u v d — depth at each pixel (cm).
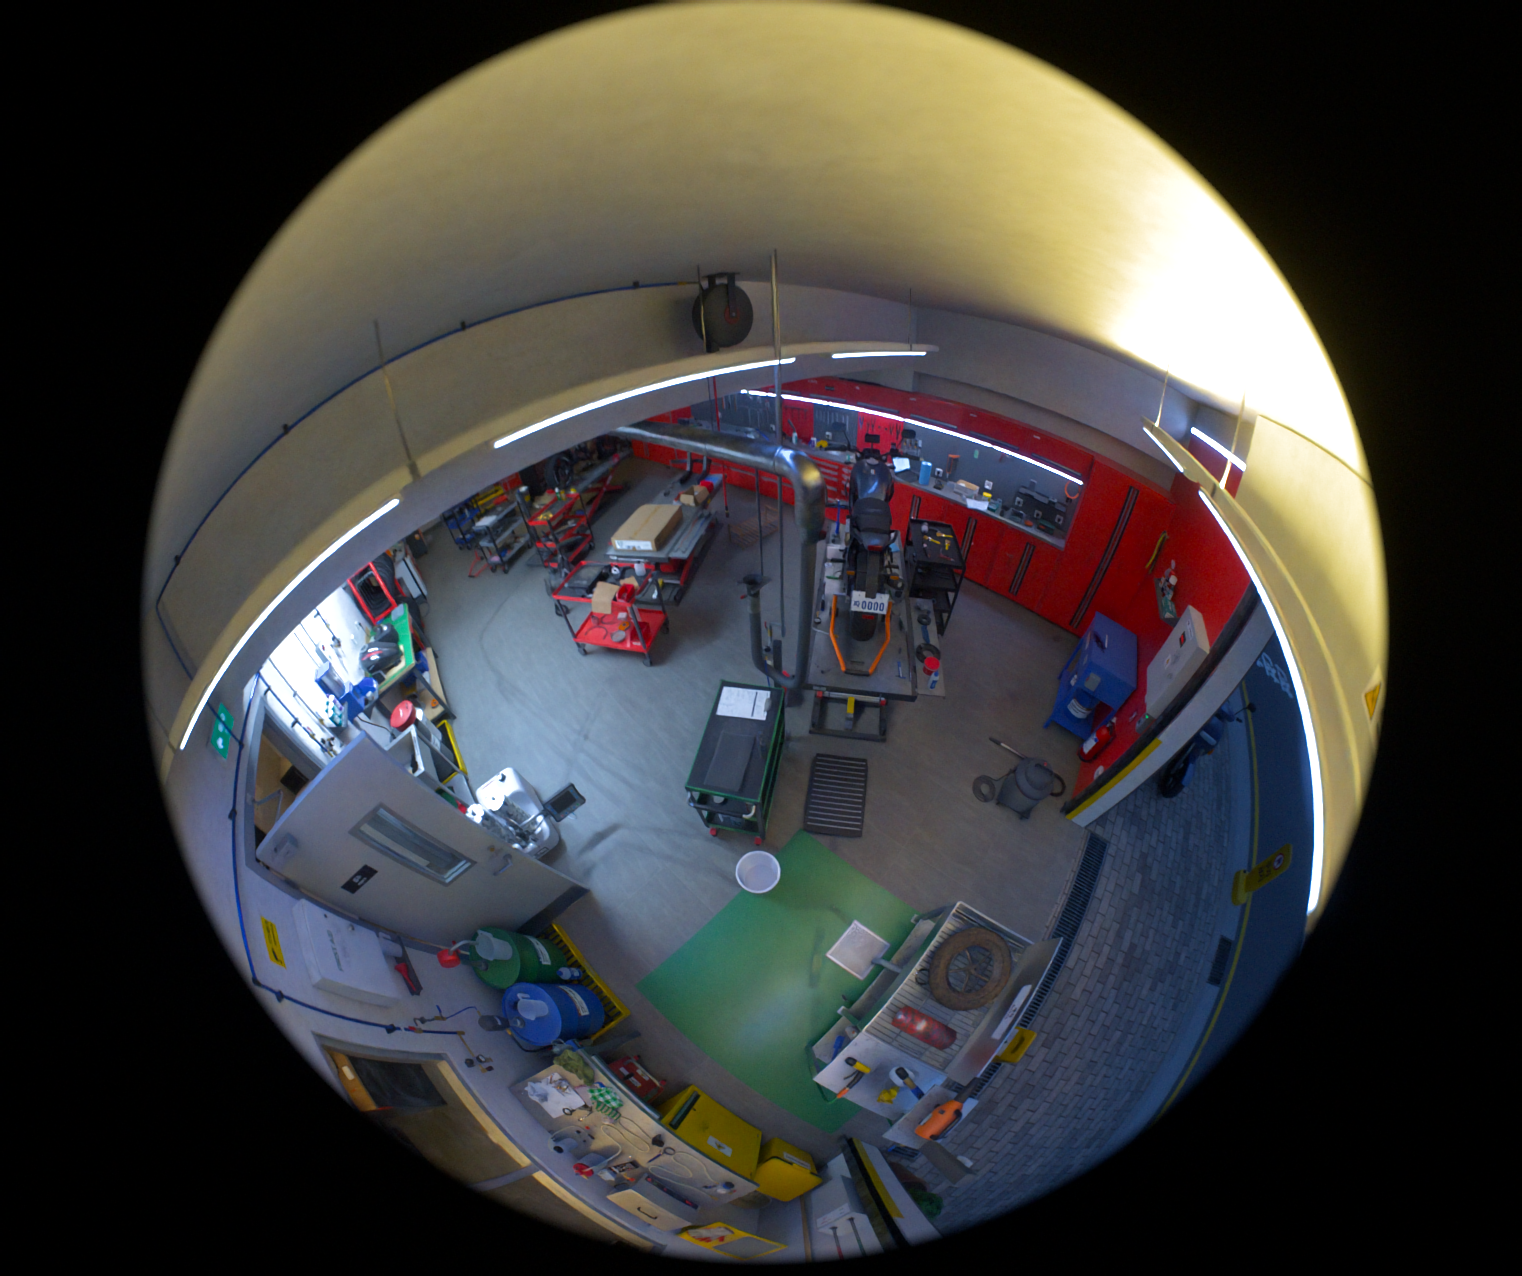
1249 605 81.6
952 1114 44.6
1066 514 349.4
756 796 193.6
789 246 86.4
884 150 20.8
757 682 357.4
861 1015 148.8
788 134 19.2
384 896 89.4
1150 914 143.9
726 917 213.3
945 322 309.4
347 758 73.3
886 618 284.3
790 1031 153.3
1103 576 314.6
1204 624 130.5
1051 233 30.4
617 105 9.1
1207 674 112.7
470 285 50.1
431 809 107.8
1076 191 13.1
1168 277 18.3
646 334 157.9
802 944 197.9
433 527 707.4
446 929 124.7
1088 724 275.4
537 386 133.8
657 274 117.5
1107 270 33.3
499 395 122.6
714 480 514.1
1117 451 266.3
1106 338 118.7
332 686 164.1
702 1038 149.4
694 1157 48.6
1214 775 203.7
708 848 249.8
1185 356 56.3
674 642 398.4
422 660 340.6
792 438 550.9
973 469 410.9
